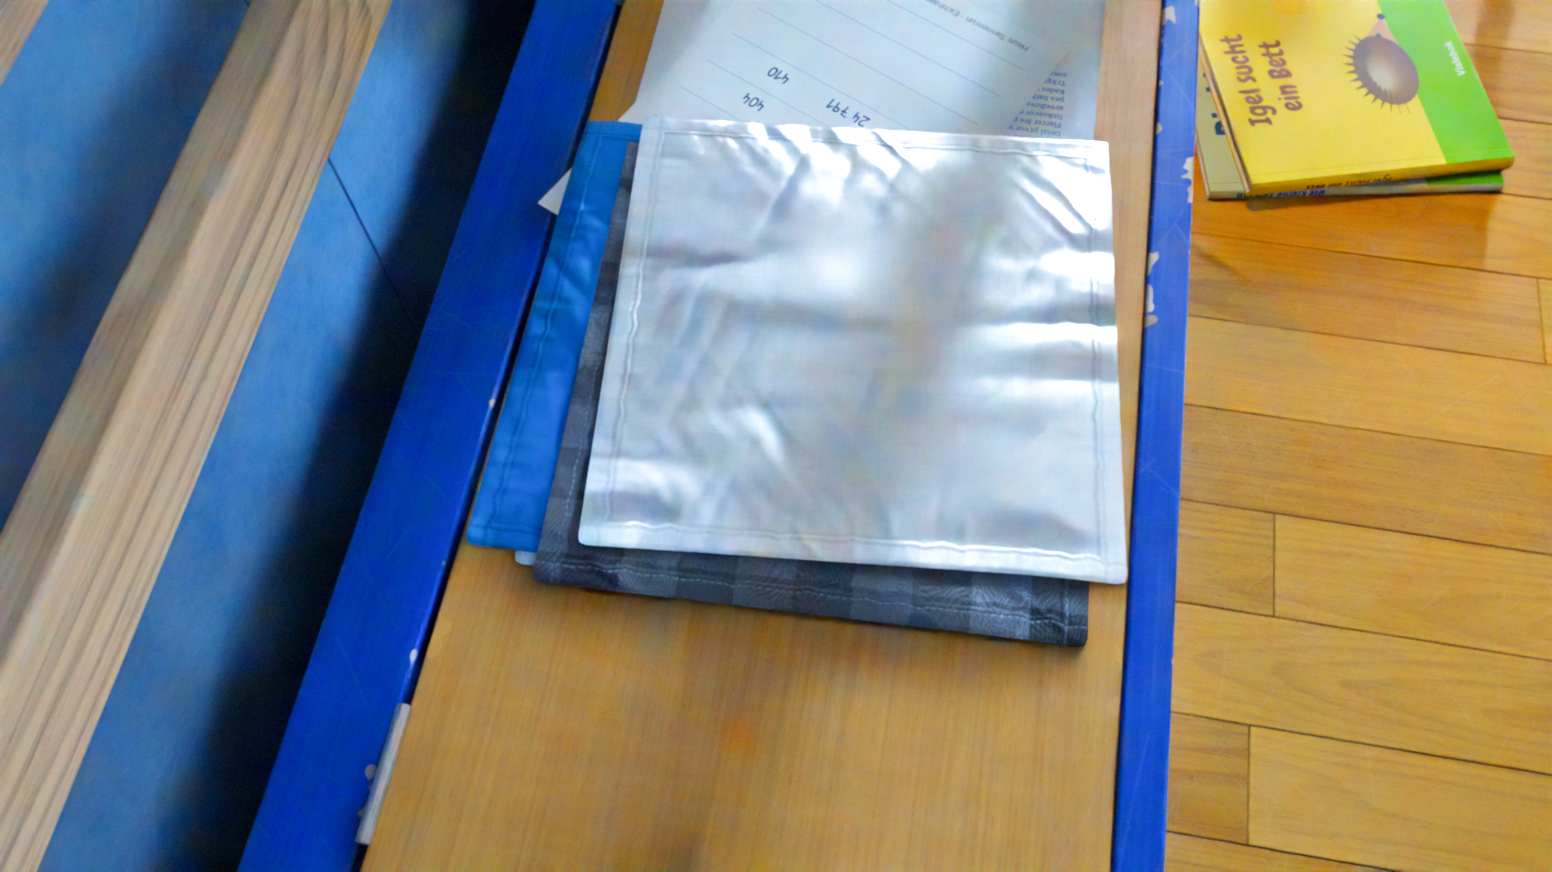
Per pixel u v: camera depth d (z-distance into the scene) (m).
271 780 0.466
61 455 0.319
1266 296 0.898
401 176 0.614
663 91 0.602
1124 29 0.615
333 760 0.469
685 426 0.520
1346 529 0.821
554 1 0.631
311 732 0.473
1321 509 0.827
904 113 0.593
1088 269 0.552
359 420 0.608
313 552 0.580
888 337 0.537
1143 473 0.511
